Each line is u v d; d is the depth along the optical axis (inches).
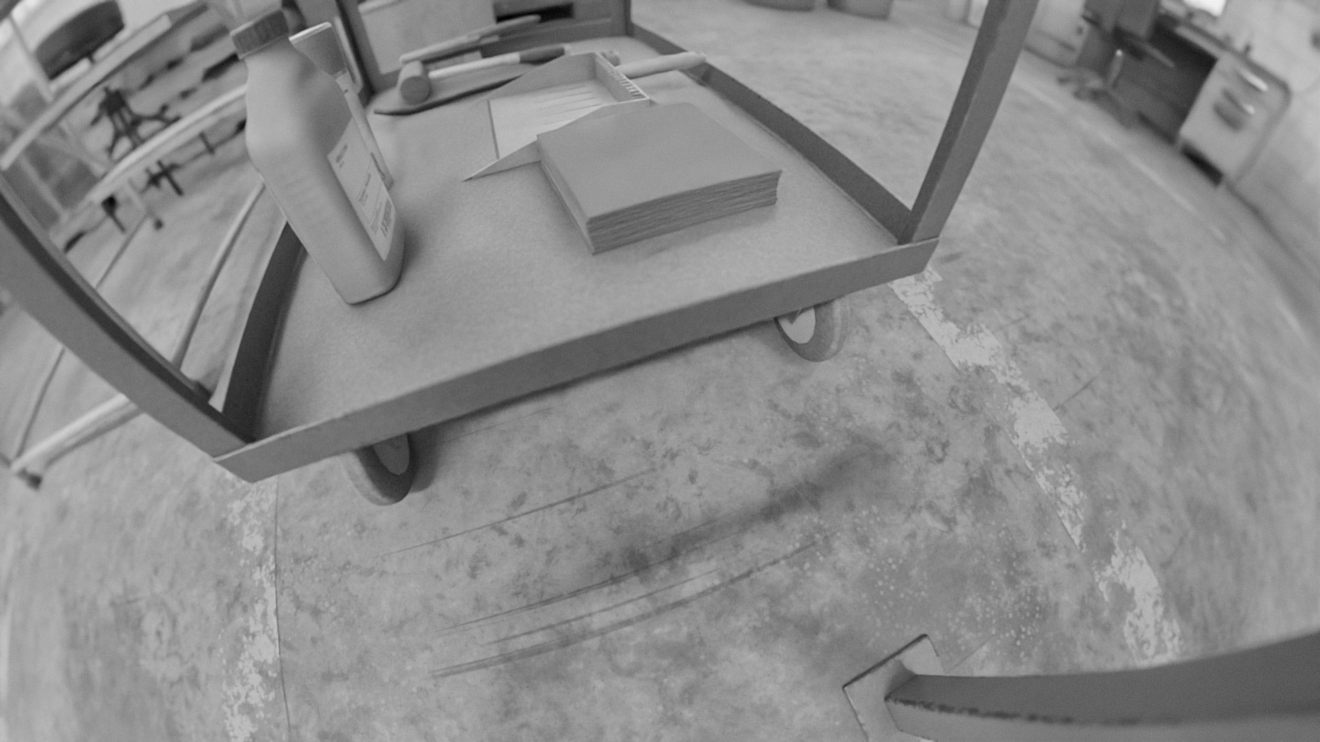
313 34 9.94
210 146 41.64
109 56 11.14
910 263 12.23
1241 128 32.79
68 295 3.23
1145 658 9.27
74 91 10.49
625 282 12.47
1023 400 16.88
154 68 29.82
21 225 2.41
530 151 16.47
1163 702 2.65
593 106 20.11
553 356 9.70
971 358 18.33
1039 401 16.81
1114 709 3.39
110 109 23.76
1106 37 44.88
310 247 9.97
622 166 13.65
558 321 11.64
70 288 3.74
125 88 35.13
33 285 2.61
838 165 15.17
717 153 14.16
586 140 14.92
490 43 27.24
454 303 12.15
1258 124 29.04
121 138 32.63
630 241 13.34
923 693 9.07
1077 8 67.65
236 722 8.68
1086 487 14.10
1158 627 9.83
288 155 7.78
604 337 9.85
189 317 16.84
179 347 15.61
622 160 13.90
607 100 20.59
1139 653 9.48
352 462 11.27
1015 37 6.43
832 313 14.76
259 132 7.08
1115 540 12.50
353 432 8.95
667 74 23.45
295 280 13.27
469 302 12.15
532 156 16.68
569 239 13.69
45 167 25.06
